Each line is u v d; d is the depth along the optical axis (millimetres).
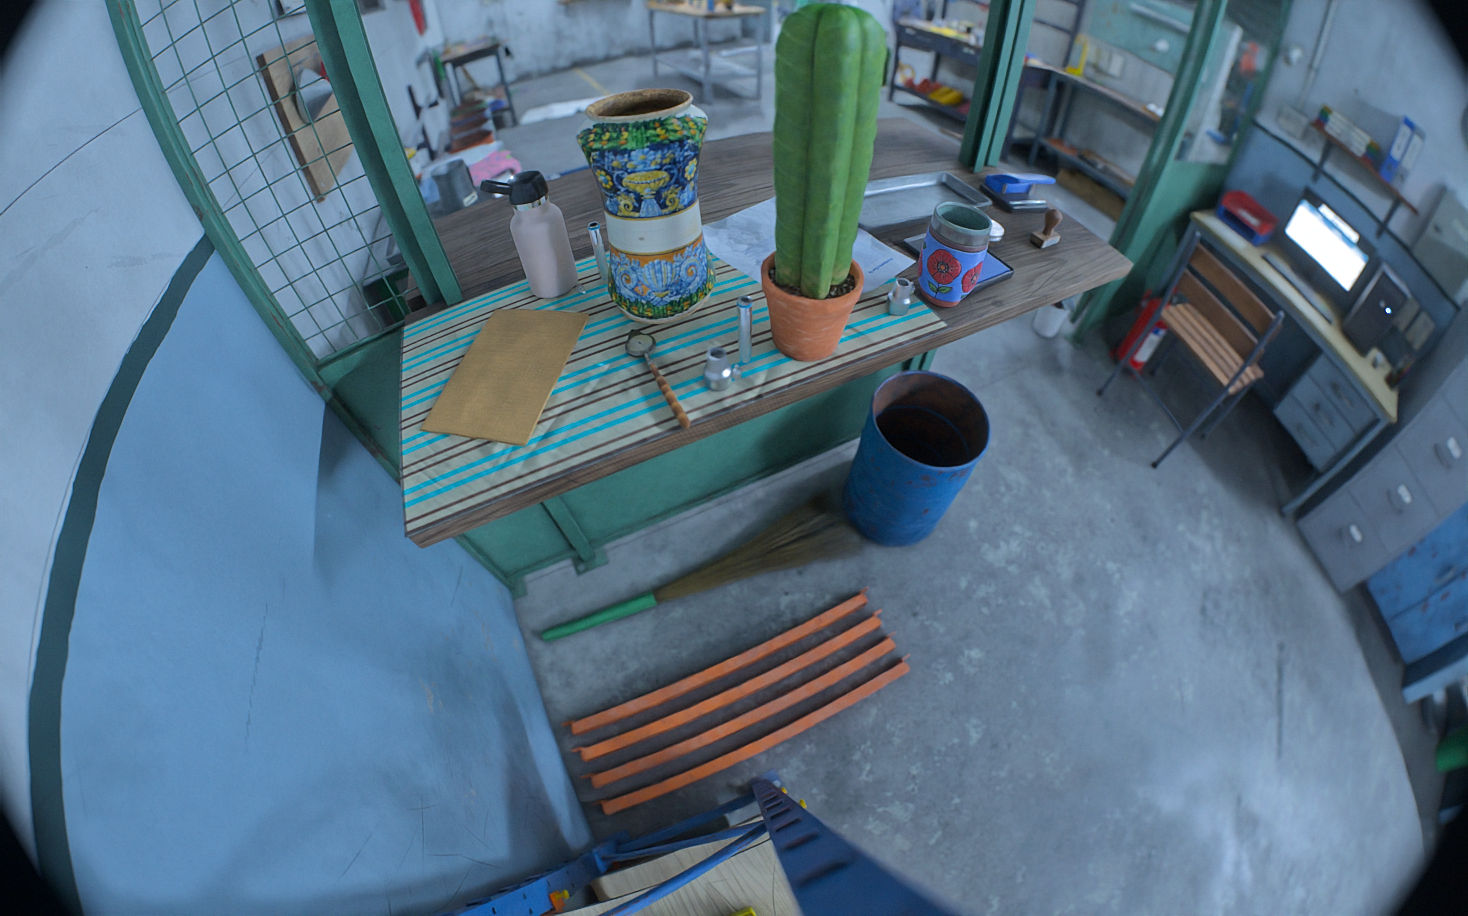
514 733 913
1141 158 2589
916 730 1135
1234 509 1436
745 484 1534
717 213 777
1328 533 1171
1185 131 2094
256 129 519
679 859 794
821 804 1036
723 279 662
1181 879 702
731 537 1499
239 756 245
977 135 857
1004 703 1152
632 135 416
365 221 1067
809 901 146
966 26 3198
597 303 639
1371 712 736
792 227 450
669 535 1507
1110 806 914
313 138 732
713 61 4258
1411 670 702
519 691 1073
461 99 4355
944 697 1182
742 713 1189
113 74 162
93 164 172
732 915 502
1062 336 2031
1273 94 1082
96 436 197
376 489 781
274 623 384
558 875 605
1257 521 1388
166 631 226
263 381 503
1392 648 832
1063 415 1750
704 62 3606
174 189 319
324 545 550
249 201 506
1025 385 1846
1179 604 1247
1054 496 1537
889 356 583
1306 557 1247
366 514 711
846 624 1327
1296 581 1197
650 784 1076
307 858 247
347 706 447
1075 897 772
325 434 651
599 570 1439
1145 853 795
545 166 3230
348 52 346
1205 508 1454
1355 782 599
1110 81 2486
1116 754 1004
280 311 549
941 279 578
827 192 393
